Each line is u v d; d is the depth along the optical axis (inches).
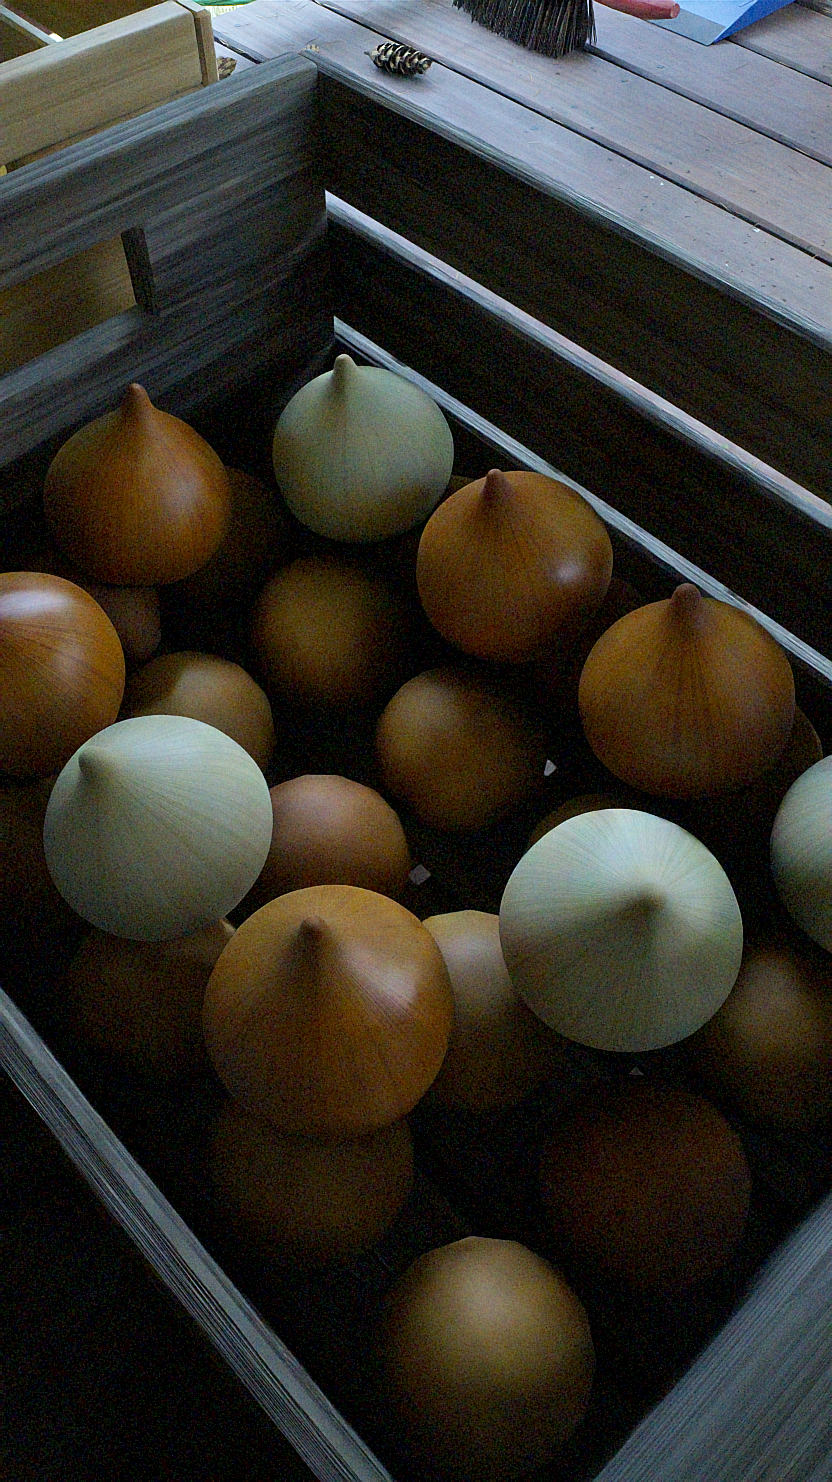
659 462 17.14
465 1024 14.06
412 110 16.72
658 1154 13.06
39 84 17.54
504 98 47.20
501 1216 15.18
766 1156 15.54
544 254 16.34
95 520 16.38
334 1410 11.15
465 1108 14.52
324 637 17.65
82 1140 8.48
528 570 15.52
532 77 48.24
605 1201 13.07
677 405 16.16
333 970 11.86
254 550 19.35
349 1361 14.15
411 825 18.44
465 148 16.25
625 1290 13.31
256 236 18.79
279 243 19.24
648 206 42.68
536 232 16.19
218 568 19.19
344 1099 11.92
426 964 12.56
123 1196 8.26
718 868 13.25
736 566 17.22
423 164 17.10
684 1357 13.78
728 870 17.99
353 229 19.44
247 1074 12.05
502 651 16.26
